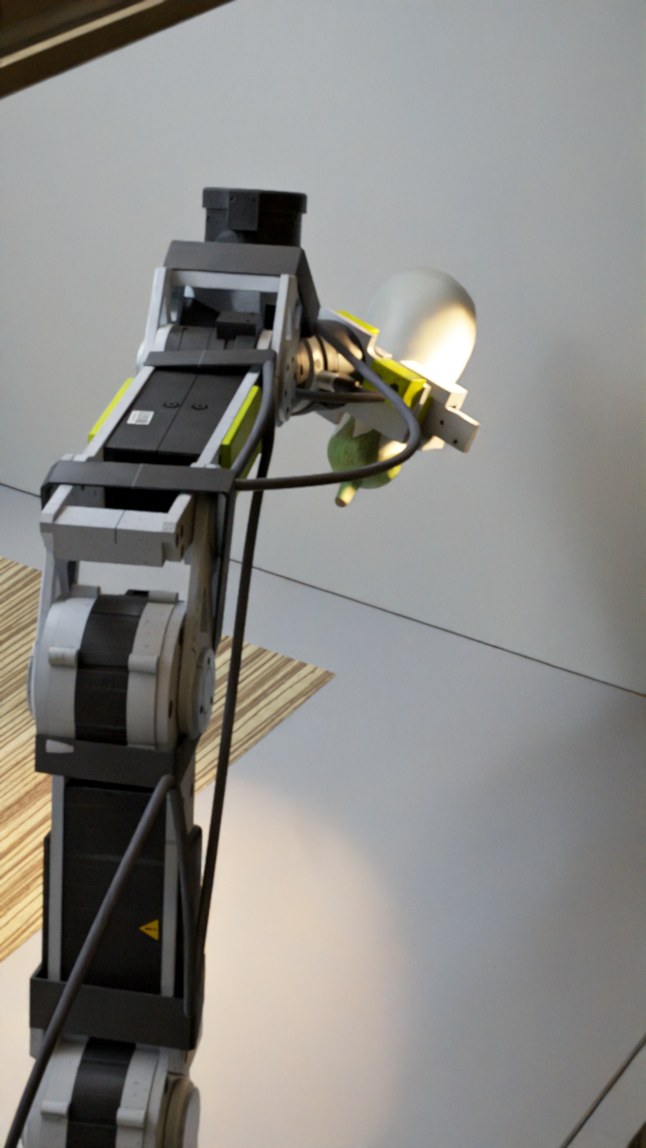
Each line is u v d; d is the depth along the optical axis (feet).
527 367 5.407
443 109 5.218
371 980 4.711
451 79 5.170
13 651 5.834
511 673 5.741
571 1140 4.329
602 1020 4.602
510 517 5.637
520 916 4.894
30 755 5.425
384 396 4.300
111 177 5.876
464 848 5.105
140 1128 3.498
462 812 5.224
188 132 5.668
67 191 5.984
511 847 5.108
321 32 5.312
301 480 3.486
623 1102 4.410
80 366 6.245
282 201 4.182
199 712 3.404
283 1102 4.398
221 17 5.454
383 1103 4.395
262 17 5.387
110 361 6.172
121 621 3.374
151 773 3.340
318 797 5.276
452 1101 4.400
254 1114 4.370
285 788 5.308
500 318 5.388
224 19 5.452
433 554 5.831
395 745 5.462
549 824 5.183
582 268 5.198
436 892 4.967
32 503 6.538
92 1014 3.537
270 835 5.149
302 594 6.085
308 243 5.611
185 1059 3.570
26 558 6.259
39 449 6.485
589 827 5.173
